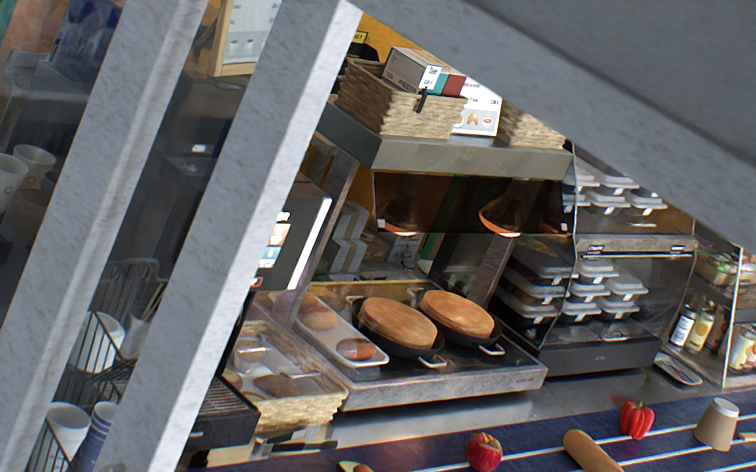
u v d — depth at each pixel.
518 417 3.979
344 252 6.340
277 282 3.024
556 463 3.761
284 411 3.385
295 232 2.998
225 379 3.152
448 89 3.751
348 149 3.651
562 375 4.367
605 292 4.522
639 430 4.070
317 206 3.011
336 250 6.317
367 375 3.646
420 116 3.685
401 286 4.276
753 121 1.677
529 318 4.308
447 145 3.768
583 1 1.836
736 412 4.240
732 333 5.082
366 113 3.654
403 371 3.748
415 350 3.805
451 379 3.831
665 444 4.135
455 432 3.704
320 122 3.719
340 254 6.329
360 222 6.424
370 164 3.603
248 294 3.132
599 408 4.246
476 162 3.880
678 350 4.975
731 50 1.704
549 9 1.865
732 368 4.999
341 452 3.388
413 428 3.684
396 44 6.565
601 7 1.819
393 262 6.718
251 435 3.089
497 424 3.889
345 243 6.350
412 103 3.644
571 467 3.773
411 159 3.693
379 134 3.614
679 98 1.738
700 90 1.723
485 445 3.537
